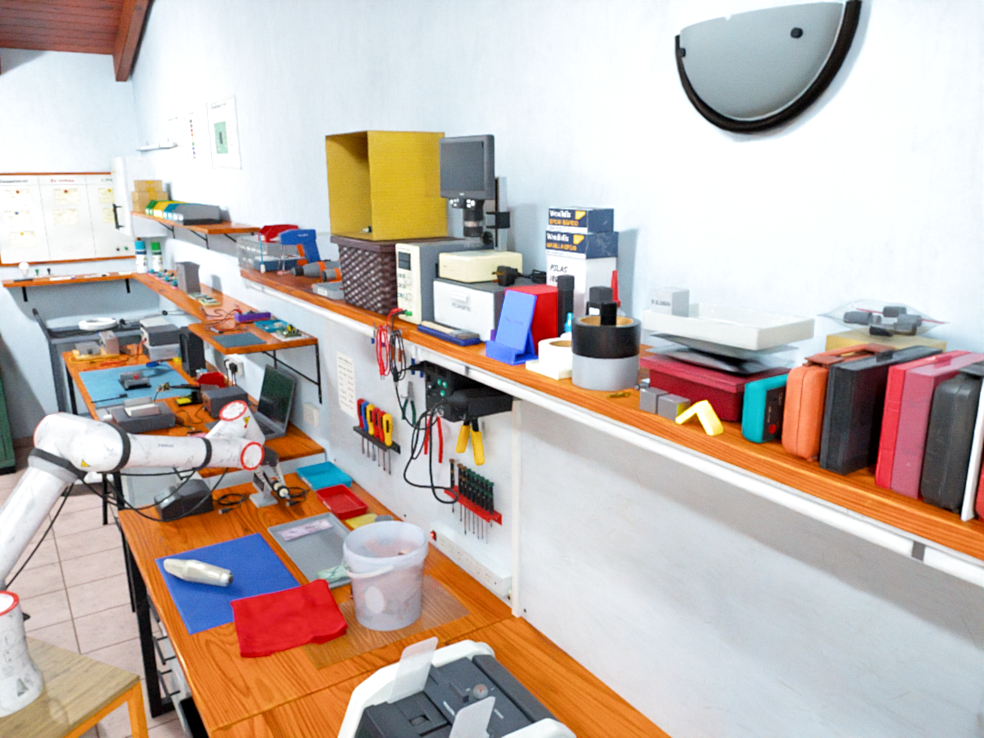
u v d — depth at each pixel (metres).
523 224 1.688
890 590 1.058
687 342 1.024
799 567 1.180
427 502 2.253
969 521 0.699
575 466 1.623
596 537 1.597
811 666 1.188
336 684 1.661
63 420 1.792
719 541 1.311
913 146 0.966
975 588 0.961
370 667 1.708
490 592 2.007
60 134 5.093
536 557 1.801
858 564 1.094
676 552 1.403
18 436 5.323
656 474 1.418
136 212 4.593
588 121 1.464
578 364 1.136
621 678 1.595
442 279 1.541
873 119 1.004
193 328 3.100
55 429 1.773
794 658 1.213
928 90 0.942
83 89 5.113
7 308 5.131
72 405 4.801
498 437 1.867
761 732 1.293
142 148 5.105
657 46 1.294
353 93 2.322
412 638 1.812
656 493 1.425
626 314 1.453
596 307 1.251
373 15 2.140
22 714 1.558
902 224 0.992
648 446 1.042
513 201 1.707
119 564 3.733
